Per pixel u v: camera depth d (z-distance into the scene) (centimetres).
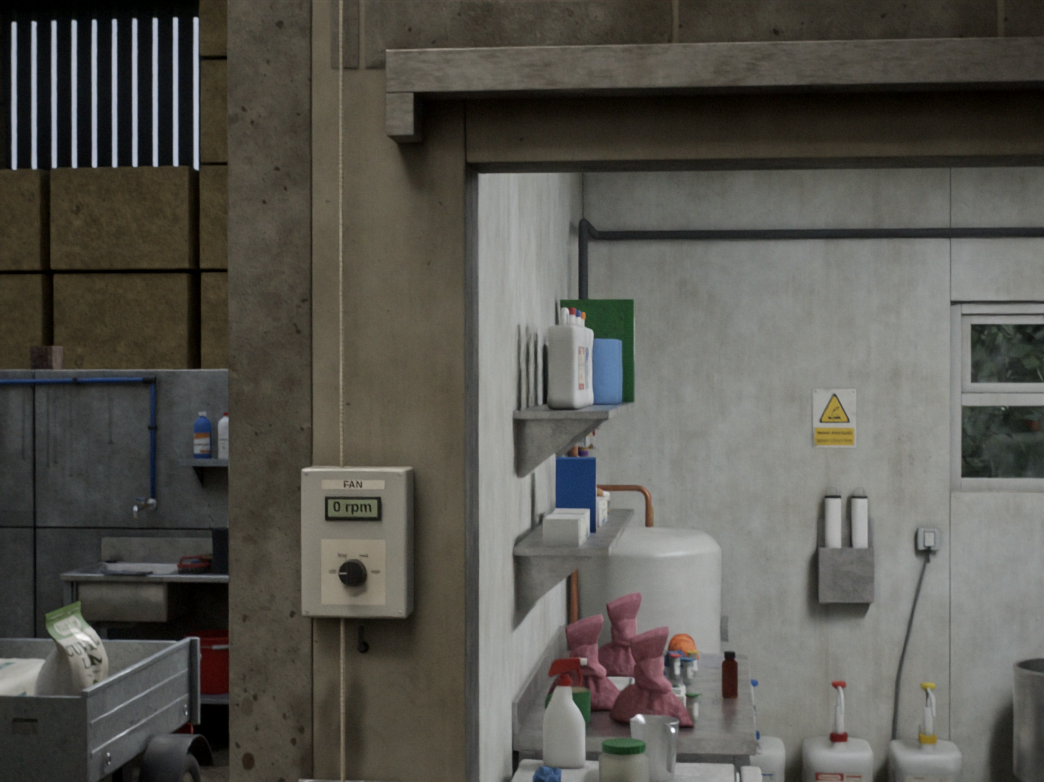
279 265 266.0
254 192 266.3
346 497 257.6
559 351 462.7
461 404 263.1
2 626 927.1
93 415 920.6
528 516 492.7
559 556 466.5
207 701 855.6
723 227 680.5
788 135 257.5
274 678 266.6
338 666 265.5
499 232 428.4
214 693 868.1
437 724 263.9
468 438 266.1
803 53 248.8
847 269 675.5
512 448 455.0
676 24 259.1
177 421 915.6
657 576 595.5
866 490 675.5
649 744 422.2
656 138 259.6
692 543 602.4
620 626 533.7
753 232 675.3
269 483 266.4
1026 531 669.0
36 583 925.3
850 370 675.7
